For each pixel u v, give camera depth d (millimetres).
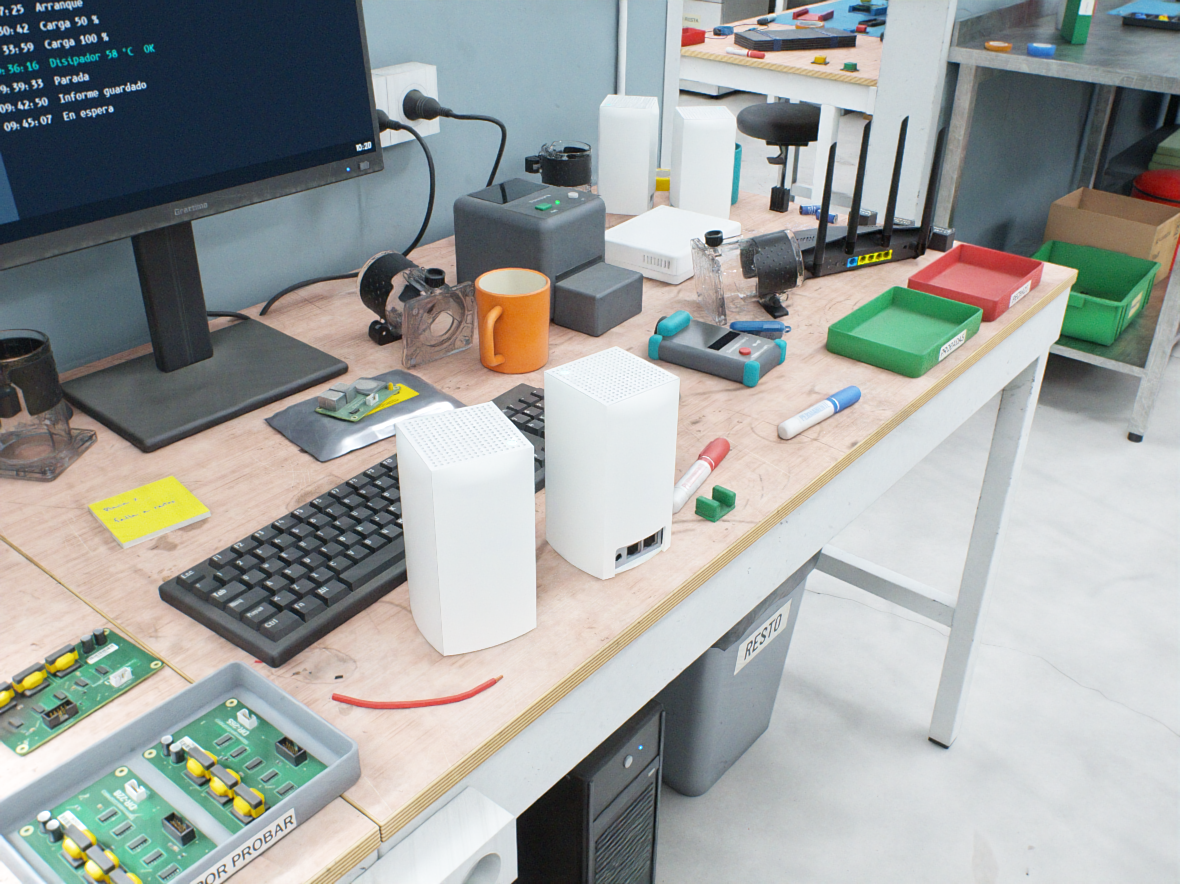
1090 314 2850
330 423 1082
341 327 1317
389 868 690
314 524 923
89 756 696
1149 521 2524
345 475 1030
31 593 873
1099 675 2075
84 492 1000
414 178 1527
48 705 761
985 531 1695
